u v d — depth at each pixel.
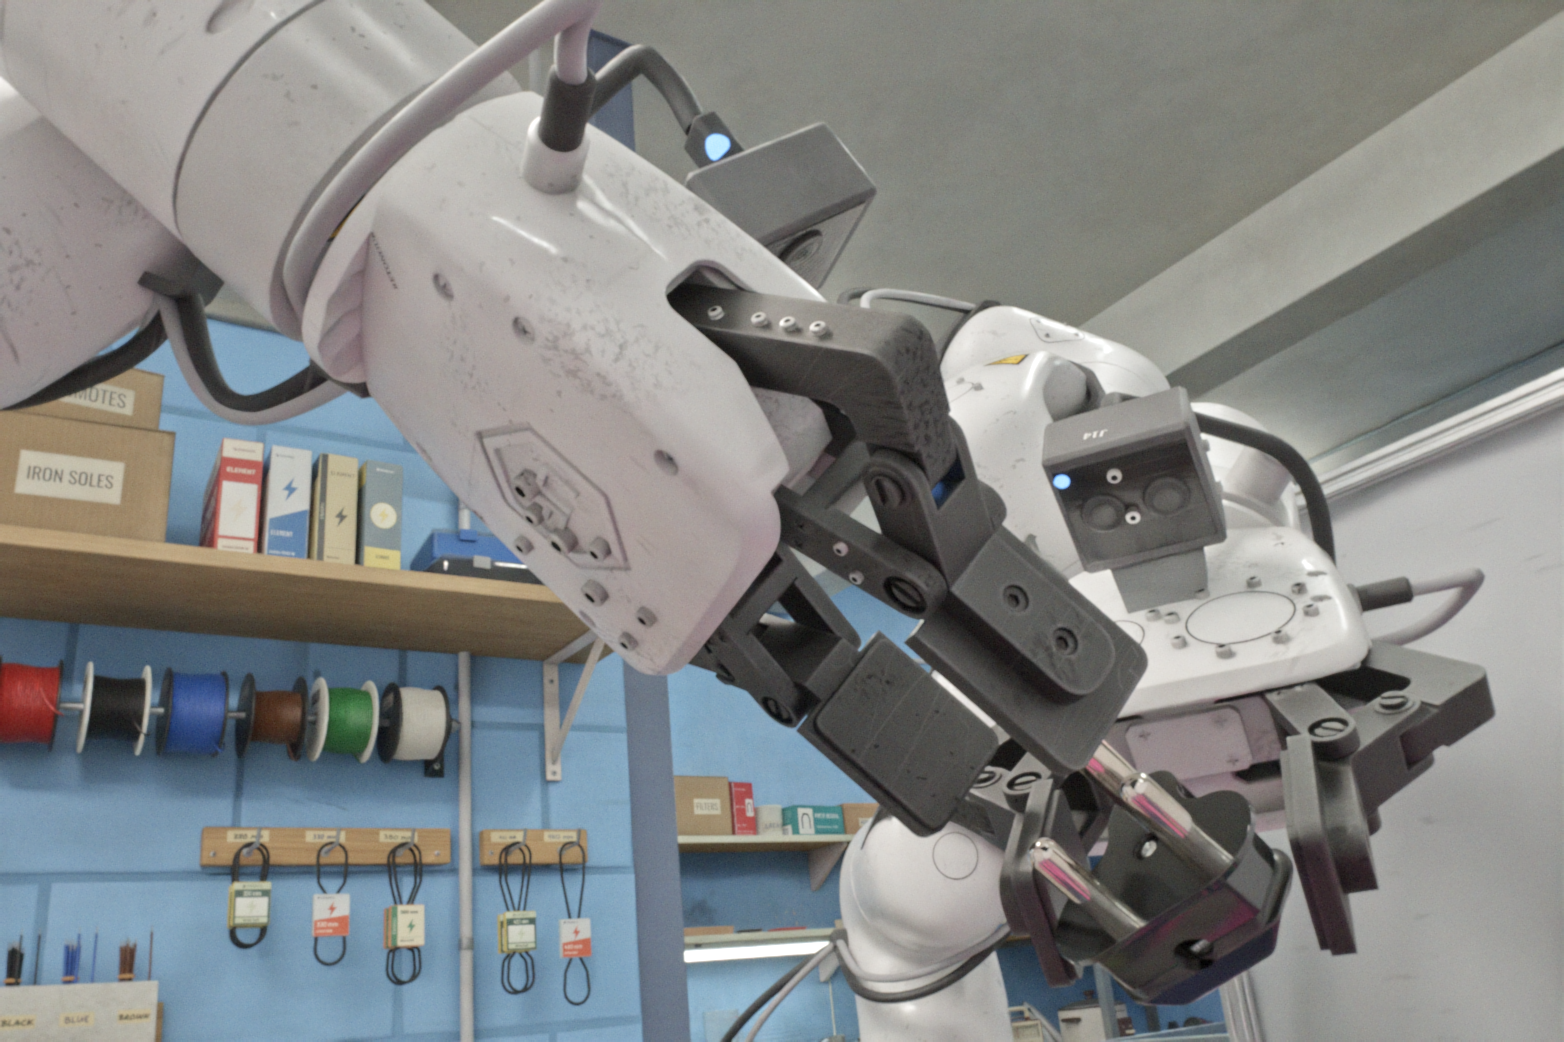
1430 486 1.010
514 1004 1.564
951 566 0.223
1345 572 1.069
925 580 0.220
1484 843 0.934
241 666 1.530
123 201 0.303
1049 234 3.069
